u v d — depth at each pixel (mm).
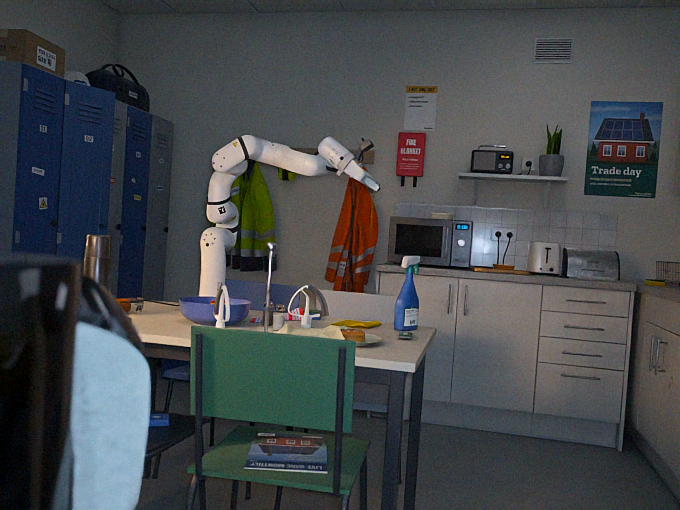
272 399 1470
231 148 2256
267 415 1479
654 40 3837
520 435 3516
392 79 4191
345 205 4097
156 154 4282
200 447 1506
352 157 2177
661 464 3011
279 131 4369
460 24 4090
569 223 3948
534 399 3442
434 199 4139
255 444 1735
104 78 3974
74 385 723
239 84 4430
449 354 3539
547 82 3975
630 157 3870
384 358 1668
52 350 608
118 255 3919
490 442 3352
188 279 4532
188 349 1810
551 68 3969
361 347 1813
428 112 4139
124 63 4625
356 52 4243
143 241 4195
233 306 2012
